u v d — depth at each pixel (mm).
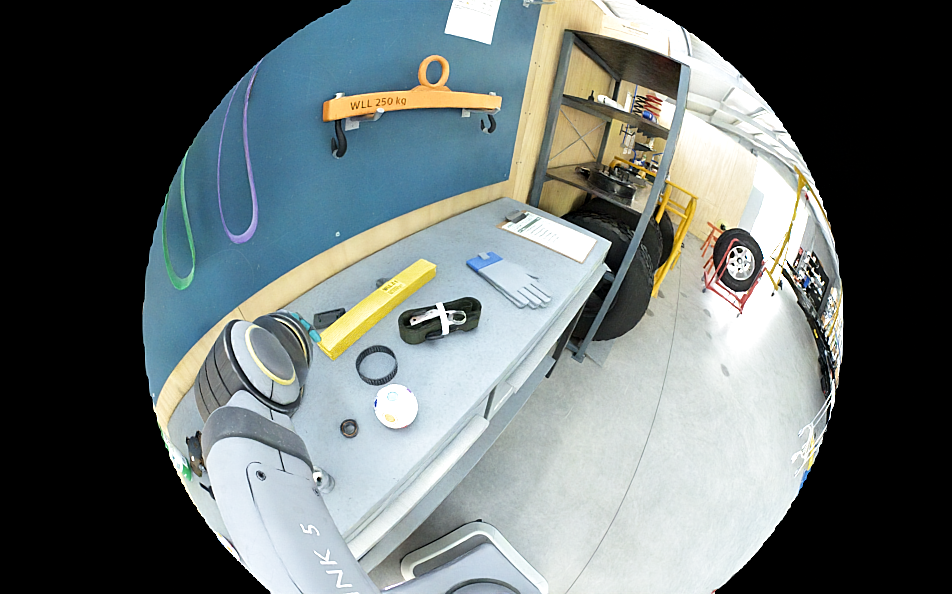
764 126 2141
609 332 1617
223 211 299
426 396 472
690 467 1239
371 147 540
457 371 518
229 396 82
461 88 619
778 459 1133
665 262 2331
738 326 2413
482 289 695
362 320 527
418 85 509
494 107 694
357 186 579
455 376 510
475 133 798
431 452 416
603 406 1532
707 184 3631
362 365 493
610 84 1417
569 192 1885
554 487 1170
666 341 2014
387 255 750
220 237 320
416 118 585
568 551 925
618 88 1427
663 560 812
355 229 650
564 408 1500
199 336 338
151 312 147
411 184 725
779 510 639
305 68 243
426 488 411
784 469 1016
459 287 689
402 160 645
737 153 2759
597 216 1393
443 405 465
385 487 346
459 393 486
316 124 380
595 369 1724
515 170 1156
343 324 512
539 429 1393
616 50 724
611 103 945
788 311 3422
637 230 1123
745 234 2102
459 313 562
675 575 702
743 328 2411
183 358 299
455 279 709
